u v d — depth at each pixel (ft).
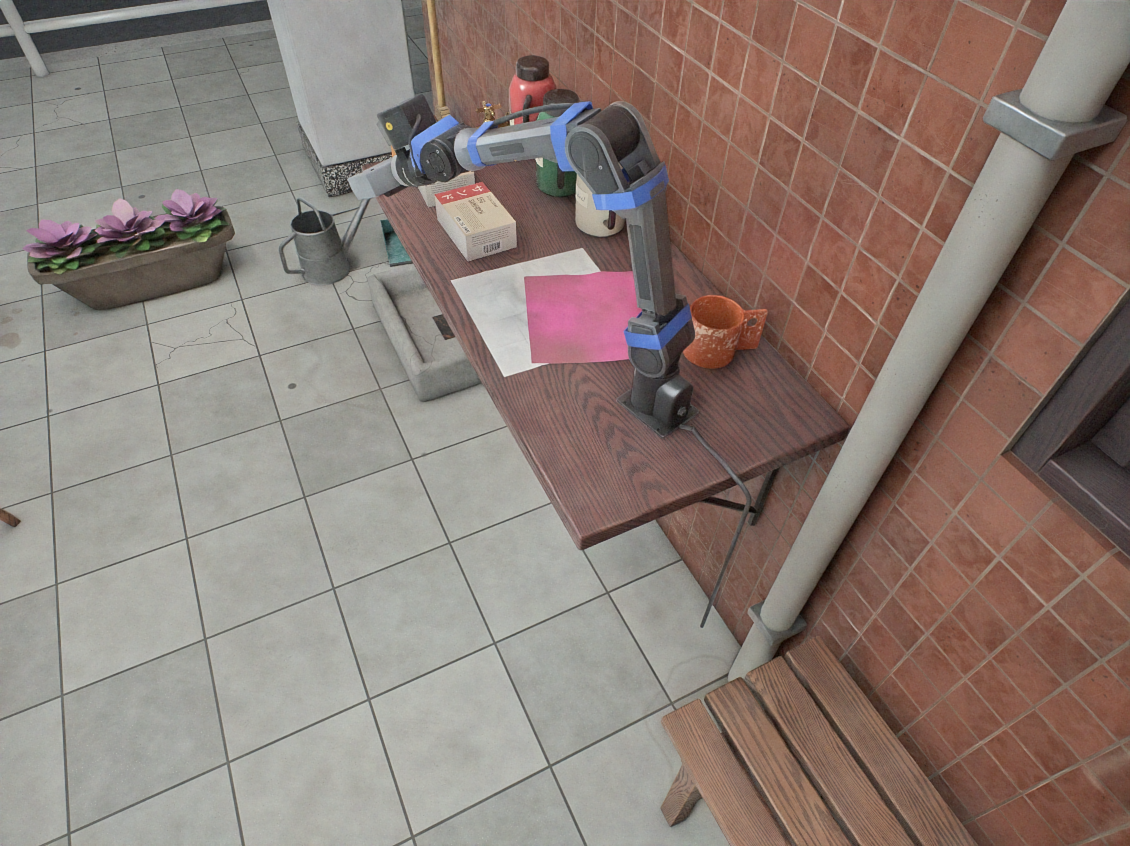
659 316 3.349
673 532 6.028
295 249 8.127
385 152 9.335
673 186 4.310
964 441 2.969
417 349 7.416
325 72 8.337
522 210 4.700
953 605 3.337
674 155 4.193
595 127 2.674
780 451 3.448
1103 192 2.184
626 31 4.222
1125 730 2.728
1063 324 2.430
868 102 2.849
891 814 3.607
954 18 2.425
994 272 2.413
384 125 3.407
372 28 8.234
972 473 2.985
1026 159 2.120
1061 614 2.817
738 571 5.188
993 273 2.415
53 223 7.432
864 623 4.011
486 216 4.333
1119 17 1.814
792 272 3.592
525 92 4.754
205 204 7.749
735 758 3.764
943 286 2.514
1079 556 2.663
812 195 3.293
